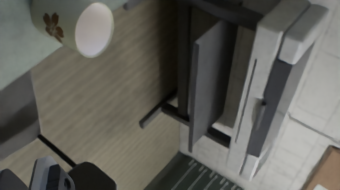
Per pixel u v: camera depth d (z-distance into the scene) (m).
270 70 1.597
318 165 2.447
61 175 0.156
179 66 2.207
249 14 1.608
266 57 1.553
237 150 2.227
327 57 1.806
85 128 2.084
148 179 3.377
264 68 1.606
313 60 1.874
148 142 2.922
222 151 3.126
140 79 2.289
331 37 1.711
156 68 2.379
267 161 2.802
